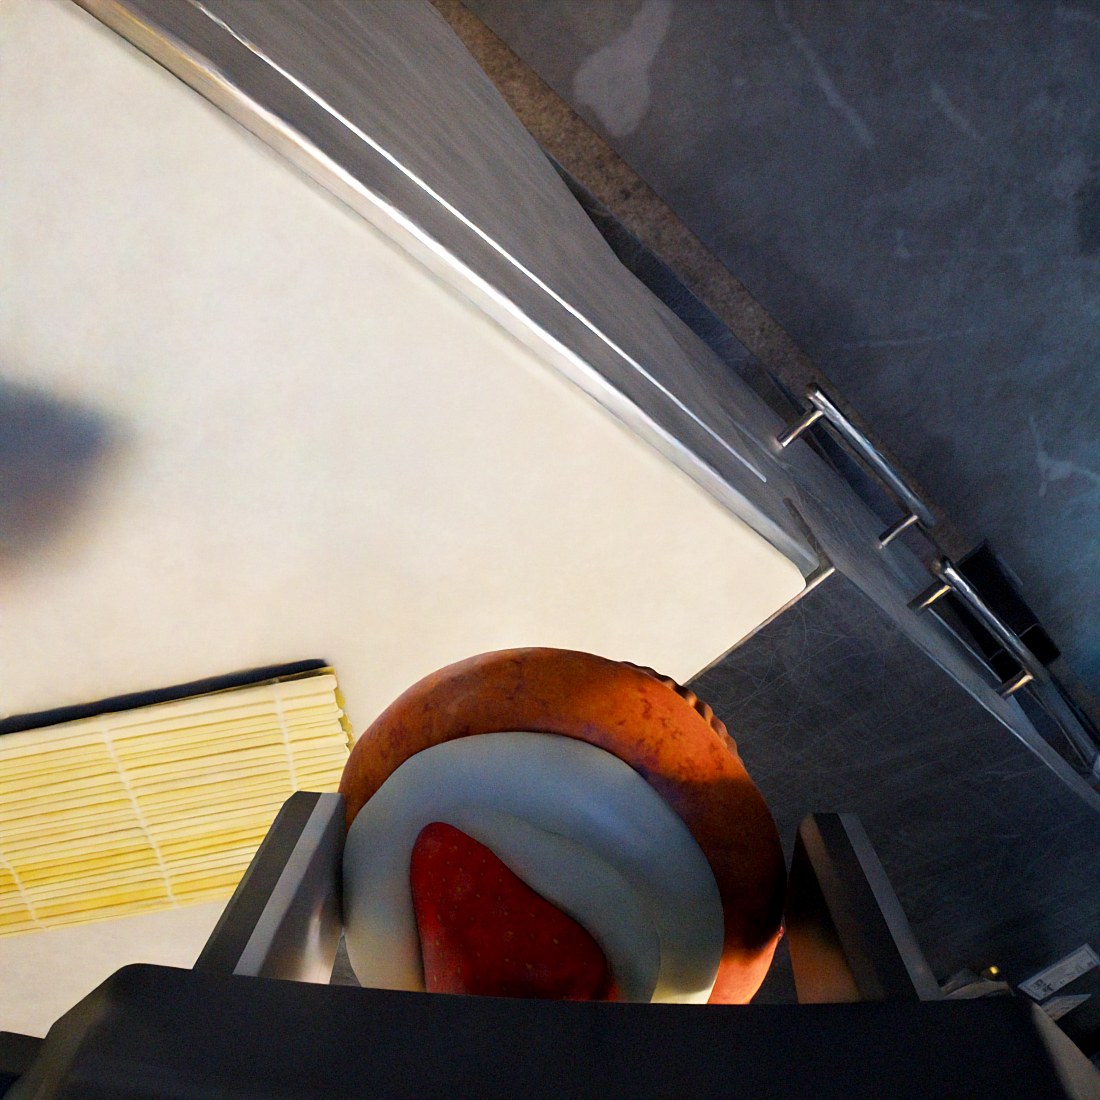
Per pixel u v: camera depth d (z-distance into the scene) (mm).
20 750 301
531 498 305
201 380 249
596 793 149
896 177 1364
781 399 1290
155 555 280
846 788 507
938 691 470
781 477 606
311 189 227
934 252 1469
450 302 255
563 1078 91
